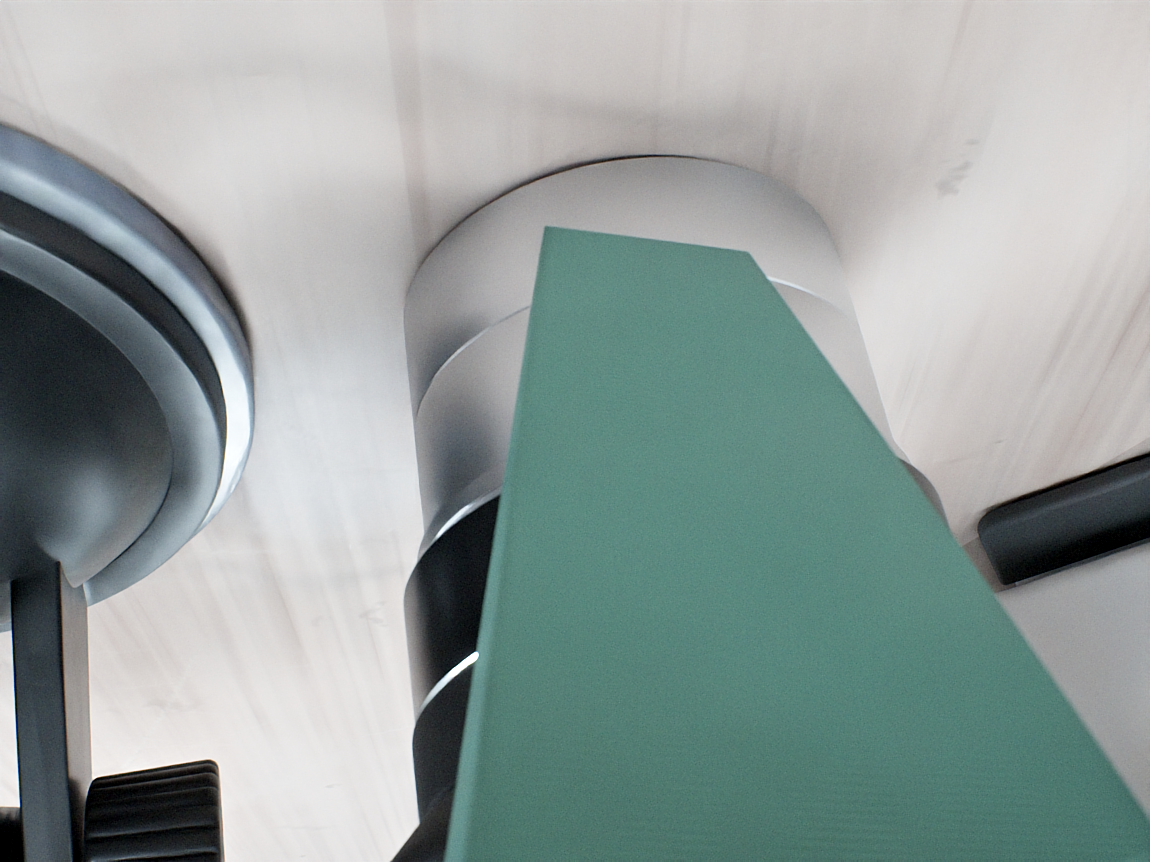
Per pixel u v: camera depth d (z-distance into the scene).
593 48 0.087
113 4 0.078
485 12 0.083
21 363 0.089
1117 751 0.130
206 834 0.105
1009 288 0.114
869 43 0.089
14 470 0.093
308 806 0.190
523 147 0.093
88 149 0.087
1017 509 0.143
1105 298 0.117
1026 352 0.122
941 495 0.142
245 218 0.094
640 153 0.095
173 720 0.160
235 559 0.132
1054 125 0.098
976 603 0.053
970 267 0.111
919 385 0.124
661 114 0.092
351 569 0.137
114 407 0.096
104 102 0.084
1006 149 0.100
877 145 0.097
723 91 0.091
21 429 0.091
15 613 0.103
